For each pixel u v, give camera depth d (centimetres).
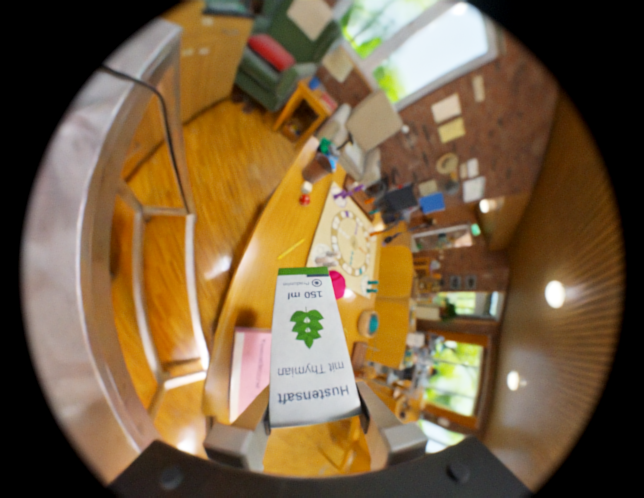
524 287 159.1
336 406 6.1
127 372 7.6
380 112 107.1
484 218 250.7
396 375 147.6
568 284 60.4
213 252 81.2
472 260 292.1
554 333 75.6
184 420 52.5
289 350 8.1
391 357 78.8
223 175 83.5
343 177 64.5
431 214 426.8
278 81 67.4
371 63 74.9
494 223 197.5
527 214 126.5
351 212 64.4
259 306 34.4
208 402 22.3
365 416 5.5
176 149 24.5
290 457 99.3
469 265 295.5
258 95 76.2
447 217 378.6
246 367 25.8
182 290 66.9
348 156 122.3
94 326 5.0
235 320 29.9
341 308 56.9
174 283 63.7
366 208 77.4
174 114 15.8
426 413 328.0
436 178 173.6
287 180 41.7
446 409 284.0
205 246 77.6
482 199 163.9
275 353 7.9
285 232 40.9
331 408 6.0
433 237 477.9
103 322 6.2
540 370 87.5
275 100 80.9
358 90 100.5
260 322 34.2
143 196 48.8
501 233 199.0
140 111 6.8
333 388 6.8
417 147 143.0
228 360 27.5
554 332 77.1
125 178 39.5
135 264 42.1
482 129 84.8
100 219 6.1
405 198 161.6
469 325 330.2
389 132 125.1
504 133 73.3
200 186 73.0
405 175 190.9
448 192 176.3
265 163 107.4
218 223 83.3
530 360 113.9
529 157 73.7
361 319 63.6
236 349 25.0
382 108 102.9
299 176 45.2
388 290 97.4
